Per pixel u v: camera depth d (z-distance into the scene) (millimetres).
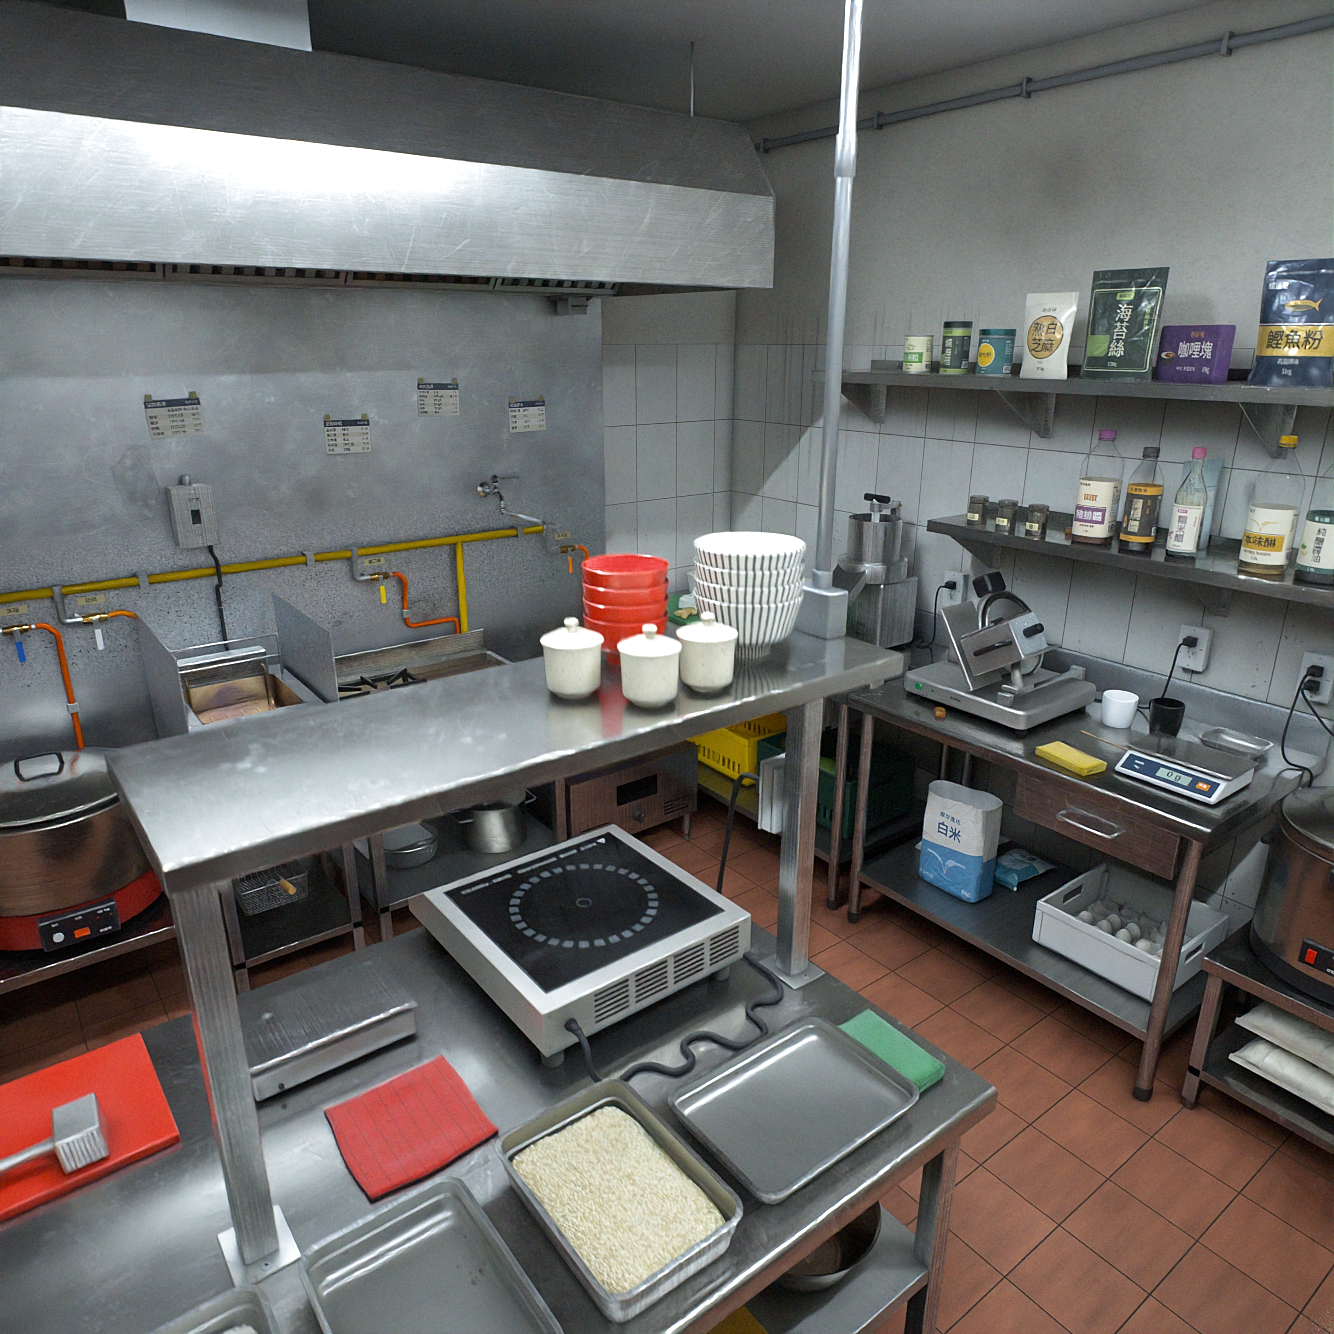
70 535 2673
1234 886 2724
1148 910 2777
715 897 1616
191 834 854
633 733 1078
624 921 1548
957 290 3052
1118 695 2695
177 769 982
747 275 2726
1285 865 2144
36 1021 2683
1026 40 2633
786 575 1266
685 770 3539
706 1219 1131
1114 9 2384
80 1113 1236
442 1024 1500
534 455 3489
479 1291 1079
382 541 3226
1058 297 2590
